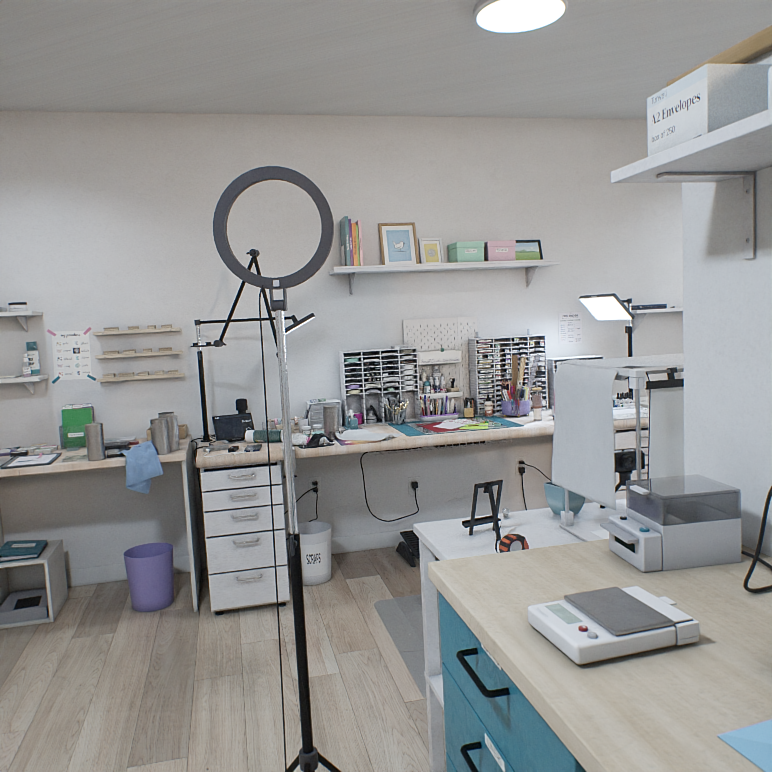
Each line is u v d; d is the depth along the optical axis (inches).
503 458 166.45
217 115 145.44
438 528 75.97
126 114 141.54
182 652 114.42
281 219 150.16
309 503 156.87
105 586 145.85
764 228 45.20
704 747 27.01
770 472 46.21
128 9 96.08
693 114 41.06
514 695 36.31
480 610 40.48
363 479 154.16
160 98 133.87
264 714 95.06
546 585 43.64
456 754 47.52
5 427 141.51
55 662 113.23
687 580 43.30
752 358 47.05
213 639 118.58
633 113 161.29
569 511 73.93
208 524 124.94
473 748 42.04
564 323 166.82
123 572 148.81
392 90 136.15
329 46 112.67
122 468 146.15
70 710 98.55
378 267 148.23
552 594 42.22
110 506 147.37
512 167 160.73
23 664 113.10
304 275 59.65
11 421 141.66
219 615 128.29
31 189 138.84
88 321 143.29
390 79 129.79
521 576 45.33
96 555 147.59
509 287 163.08
